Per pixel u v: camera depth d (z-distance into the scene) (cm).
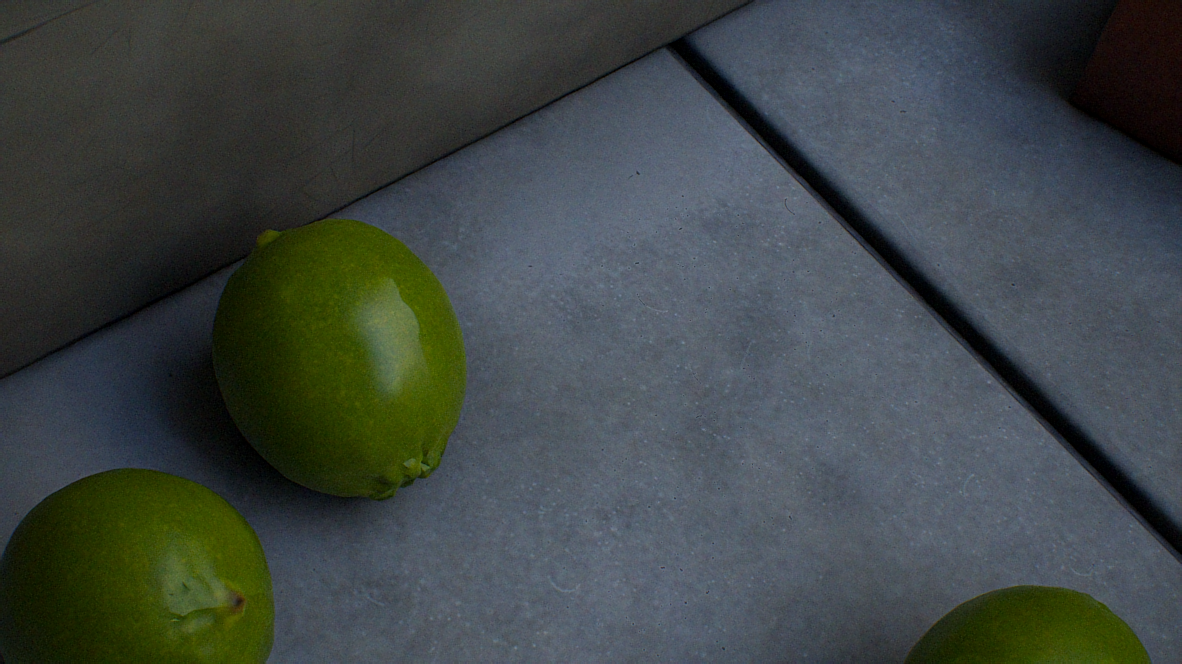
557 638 50.6
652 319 57.0
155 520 43.2
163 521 43.2
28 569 43.5
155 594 42.4
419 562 51.3
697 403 55.5
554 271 57.5
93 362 53.3
